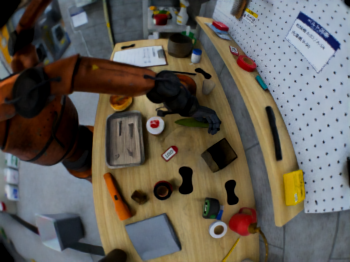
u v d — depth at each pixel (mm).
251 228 290
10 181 559
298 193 185
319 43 109
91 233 877
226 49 365
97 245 836
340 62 78
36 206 764
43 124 258
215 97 587
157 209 385
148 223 350
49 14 714
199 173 449
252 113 280
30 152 231
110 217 347
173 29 715
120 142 449
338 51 71
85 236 842
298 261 142
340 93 102
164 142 475
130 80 227
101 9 772
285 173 225
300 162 225
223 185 442
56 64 129
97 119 472
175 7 985
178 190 418
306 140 208
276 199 207
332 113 132
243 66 322
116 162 420
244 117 481
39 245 493
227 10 365
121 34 1196
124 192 390
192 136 498
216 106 567
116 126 469
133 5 871
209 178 446
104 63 193
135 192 371
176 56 655
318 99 162
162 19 671
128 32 1200
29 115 117
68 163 592
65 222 656
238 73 318
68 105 398
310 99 183
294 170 231
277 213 197
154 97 297
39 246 483
